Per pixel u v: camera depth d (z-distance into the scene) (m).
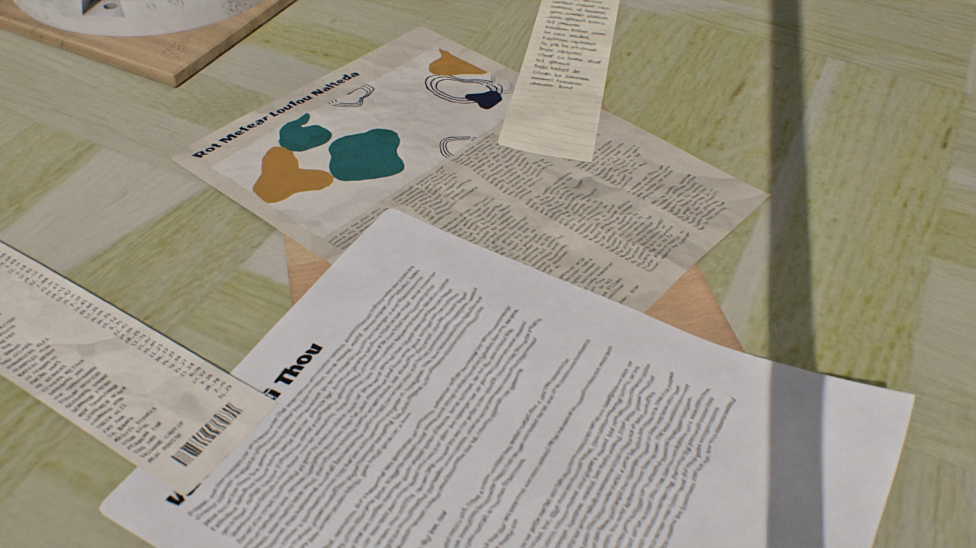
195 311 0.459
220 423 0.409
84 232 0.498
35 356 0.434
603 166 0.551
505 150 0.555
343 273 0.474
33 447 0.398
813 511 0.386
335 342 0.442
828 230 0.521
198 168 0.539
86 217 0.506
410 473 0.391
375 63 0.630
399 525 0.373
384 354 0.438
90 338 0.443
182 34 0.627
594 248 0.497
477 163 0.544
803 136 0.587
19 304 0.457
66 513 0.376
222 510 0.378
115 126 0.568
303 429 0.406
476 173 0.538
